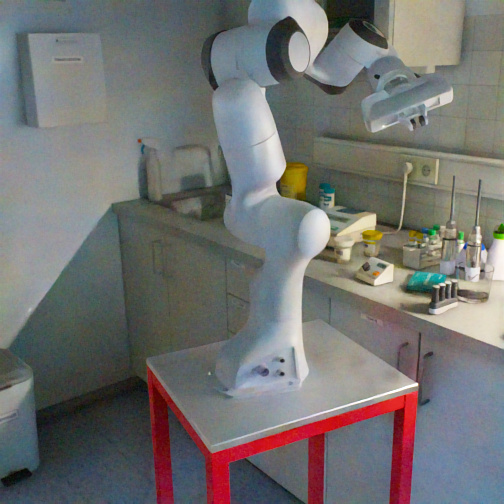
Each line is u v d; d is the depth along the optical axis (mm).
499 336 1417
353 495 1883
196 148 2935
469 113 1993
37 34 2258
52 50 2303
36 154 2478
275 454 2163
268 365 1314
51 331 2687
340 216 2122
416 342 1572
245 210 1265
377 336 1673
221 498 1179
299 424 1217
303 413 1234
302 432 1228
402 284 1738
